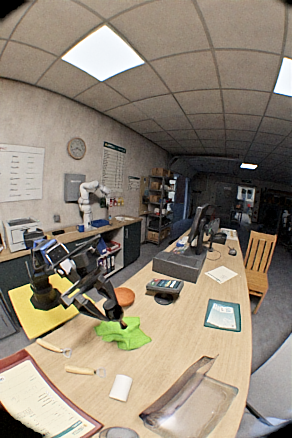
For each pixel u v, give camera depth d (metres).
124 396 0.173
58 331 0.369
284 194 5.990
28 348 0.235
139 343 0.387
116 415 0.116
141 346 0.389
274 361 0.349
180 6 0.258
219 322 0.493
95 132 1.981
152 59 0.868
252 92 1.055
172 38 0.590
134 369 0.291
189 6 0.247
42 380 0.145
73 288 0.272
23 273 0.957
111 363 0.301
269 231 6.017
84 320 0.464
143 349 0.376
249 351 0.317
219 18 0.298
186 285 0.789
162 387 0.229
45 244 0.332
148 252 3.407
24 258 0.979
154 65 0.953
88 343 0.360
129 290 0.654
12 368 0.118
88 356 0.306
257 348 0.890
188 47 0.674
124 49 0.712
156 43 0.658
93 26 0.400
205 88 1.235
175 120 2.214
